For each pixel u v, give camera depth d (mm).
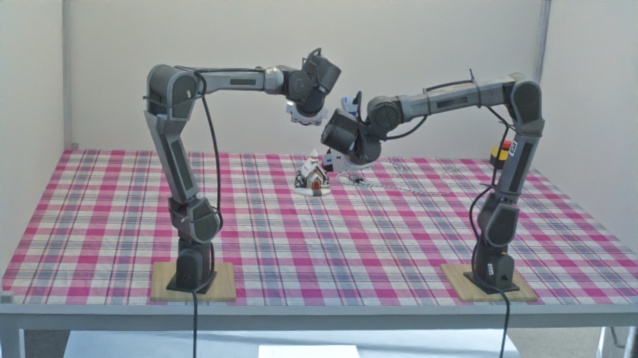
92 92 2486
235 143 2589
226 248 1907
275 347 2270
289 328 1690
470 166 2629
